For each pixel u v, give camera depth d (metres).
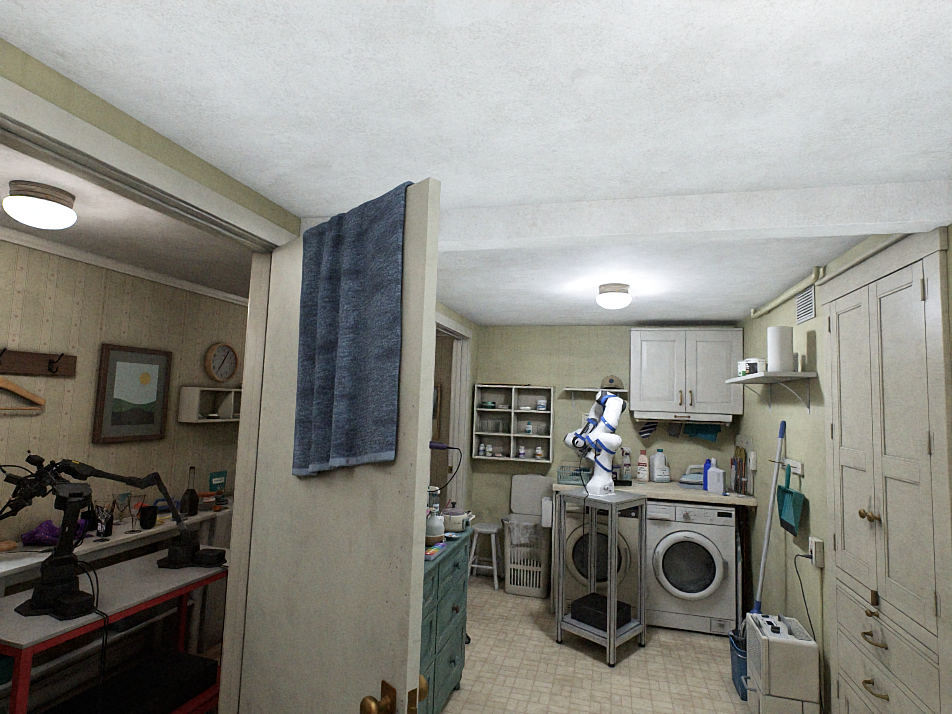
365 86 1.112
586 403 4.306
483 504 4.438
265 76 1.089
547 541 3.928
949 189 1.447
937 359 1.495
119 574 2.167
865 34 0.908
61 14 0.928
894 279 1.729
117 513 2.744
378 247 1.275
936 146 1.276
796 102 1.115
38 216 1.710
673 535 3.444
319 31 0.948
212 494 3.122
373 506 1.225
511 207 1.756
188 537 2.339
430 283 1.166
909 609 1.617
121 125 1.242
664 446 4.126
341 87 1.118
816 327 2.431
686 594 3.383
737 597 3.368
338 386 1.305
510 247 1.840
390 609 1.142
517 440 4.412
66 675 2.484
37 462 2.116
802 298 2.591
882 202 1.485
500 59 1.009
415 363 1.154
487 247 1.850
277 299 1.746
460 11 0.888
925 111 1.131
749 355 3.603
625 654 3.070
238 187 1.632
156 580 2.114
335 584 1.318
